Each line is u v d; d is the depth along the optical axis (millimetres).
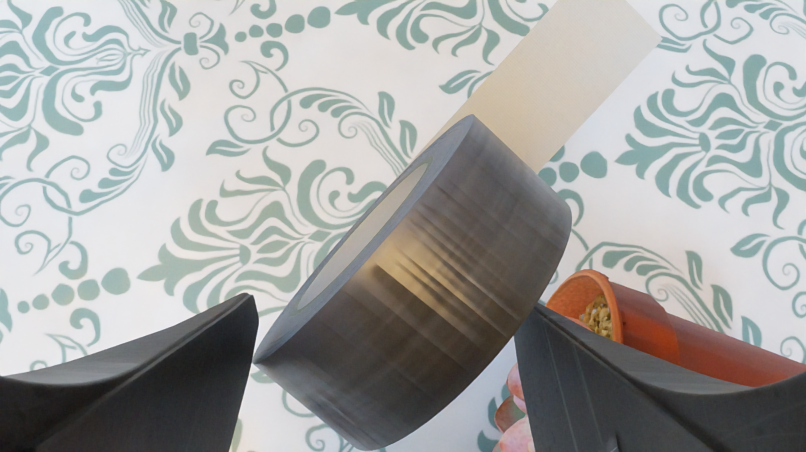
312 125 281
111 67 284
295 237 267
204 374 116
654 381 87
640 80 286
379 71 288
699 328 200
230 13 294
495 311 129
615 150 279
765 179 278
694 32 296
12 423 62
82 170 272
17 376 81
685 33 296
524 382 147
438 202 129
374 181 274
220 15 294
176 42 289
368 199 272
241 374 142
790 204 275
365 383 132
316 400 142
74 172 272
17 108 277
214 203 269
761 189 277
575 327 122
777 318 262
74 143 276
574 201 273
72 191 268
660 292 264
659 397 82
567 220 148
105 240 263
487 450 246
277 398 250
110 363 91
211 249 264
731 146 281
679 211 274
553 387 124
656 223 272
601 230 271
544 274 135
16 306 255
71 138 276
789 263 269
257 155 276
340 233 268
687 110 284
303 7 296
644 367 96
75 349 253
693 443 72
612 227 271
